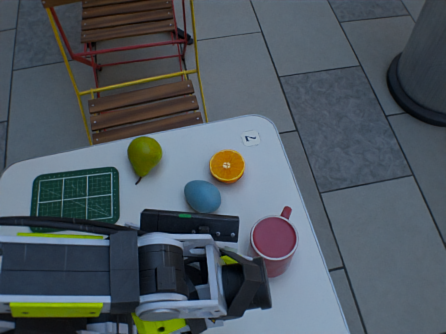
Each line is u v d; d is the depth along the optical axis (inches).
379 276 61.28
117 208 34.14
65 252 16.57
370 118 75.26
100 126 51.43
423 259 62.53
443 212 66.35
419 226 65.16
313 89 78.35
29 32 85.63
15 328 18.29
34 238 16.34
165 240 17.81
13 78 79.39
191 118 52.16
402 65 74.78
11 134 73.00
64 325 20.30
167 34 85.11
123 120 51.88
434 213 66.26
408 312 58.68
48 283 15.76
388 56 82.88
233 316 19.19
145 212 21.78
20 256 15.89
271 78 79.54
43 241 16.41
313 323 29.98
